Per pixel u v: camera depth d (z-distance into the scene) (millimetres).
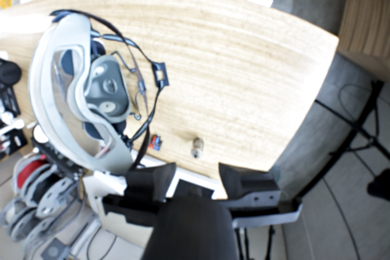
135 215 110
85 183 386
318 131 751
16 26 329
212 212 75
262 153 236
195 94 238
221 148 262
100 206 348
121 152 190
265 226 1014
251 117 219
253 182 97
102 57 193
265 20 156
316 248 527
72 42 133
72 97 171
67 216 620
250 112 216
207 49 202
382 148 260
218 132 251
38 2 265
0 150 554
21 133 604
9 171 720
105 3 221
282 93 185
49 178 452
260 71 187
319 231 587
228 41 187
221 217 73
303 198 907
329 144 739
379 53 200
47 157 462
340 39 410
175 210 81
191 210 77
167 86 250
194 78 228
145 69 251
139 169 131
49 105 131
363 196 377
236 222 87
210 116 245
